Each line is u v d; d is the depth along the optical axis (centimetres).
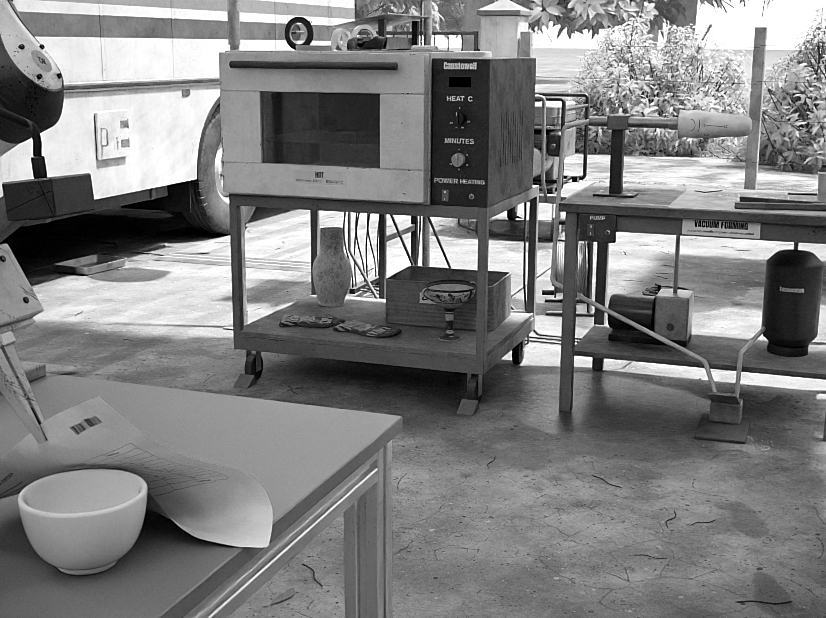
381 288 552.7
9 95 99.8
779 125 1204.6
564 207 375.9
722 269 648.6
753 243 735.9
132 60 628.1
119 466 104.6
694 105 1451.8
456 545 287.5
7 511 111.2
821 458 349.8
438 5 2823.9
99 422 98.3
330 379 430.4
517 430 374.2
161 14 650.8
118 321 518.6
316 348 409.7
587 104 785.3
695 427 377.9
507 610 254.4
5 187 93.4
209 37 701.8
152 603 93.0
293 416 140.2
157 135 657.2
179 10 667.9
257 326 426.1
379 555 139.8
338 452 127.9
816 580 269.5
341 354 406.7
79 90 584.1
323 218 832.7
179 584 96.3
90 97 595.7
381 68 367.8
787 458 349.7
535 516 305.6
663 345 409.9
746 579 269.9
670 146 1340.5
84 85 586.8
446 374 435.8
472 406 391.6
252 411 142.1
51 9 560.8
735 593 262.9
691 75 1452.4
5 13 103.9
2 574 97.9
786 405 401.8
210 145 719.3
